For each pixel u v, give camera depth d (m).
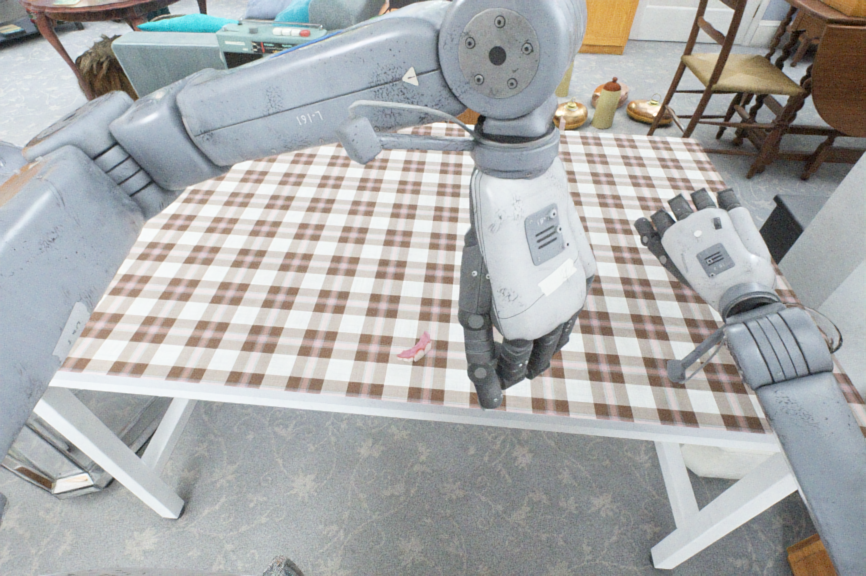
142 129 0.404
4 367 0.276
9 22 3.478
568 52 0.254
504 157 0.310
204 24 1.771
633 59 3.477
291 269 0.790
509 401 0.621
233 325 0.701
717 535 0.902
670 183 1.005
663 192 0.980
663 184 1.002
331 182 0.978
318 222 0.882
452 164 1.040
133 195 0.457
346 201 0.932
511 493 1.222
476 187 0.337
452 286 0.770
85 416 0.824
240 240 0.840
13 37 3.267
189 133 0.401
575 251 0.370
